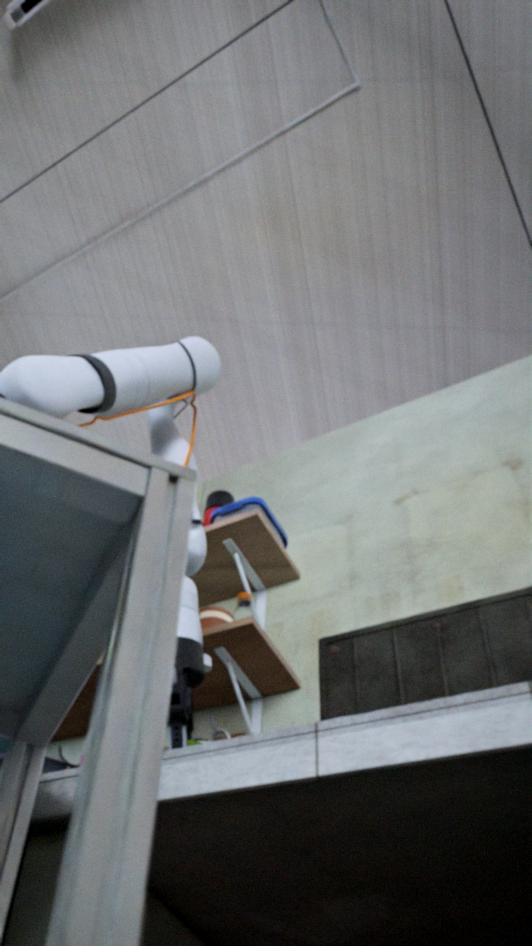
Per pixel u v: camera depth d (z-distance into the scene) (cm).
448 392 195.8
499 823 82.7
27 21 216.4
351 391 270.0
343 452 204.4
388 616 163.2
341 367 264.9
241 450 295.5
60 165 240.2
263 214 237.3
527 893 90.6
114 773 49.7
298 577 184.4
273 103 217.2
